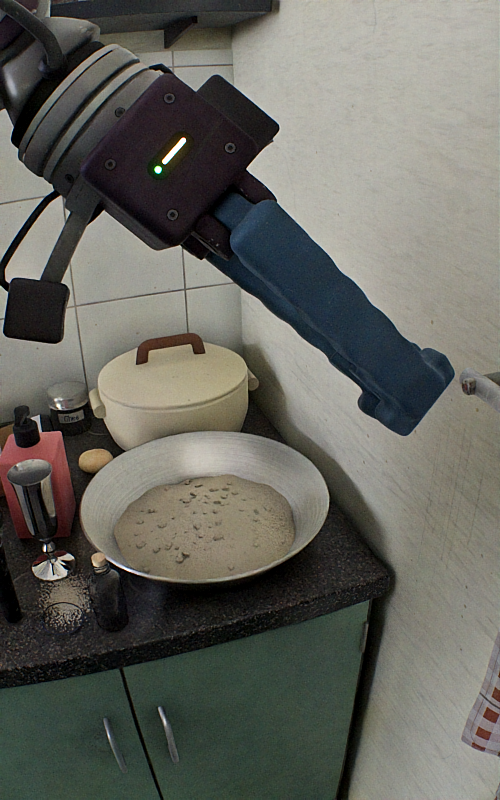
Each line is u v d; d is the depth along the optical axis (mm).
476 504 583
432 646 701
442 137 522
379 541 803
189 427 967
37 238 1010
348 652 823
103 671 689
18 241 238
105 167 196
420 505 688
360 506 842
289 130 833
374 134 631
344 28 627
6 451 798
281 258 214
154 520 839
